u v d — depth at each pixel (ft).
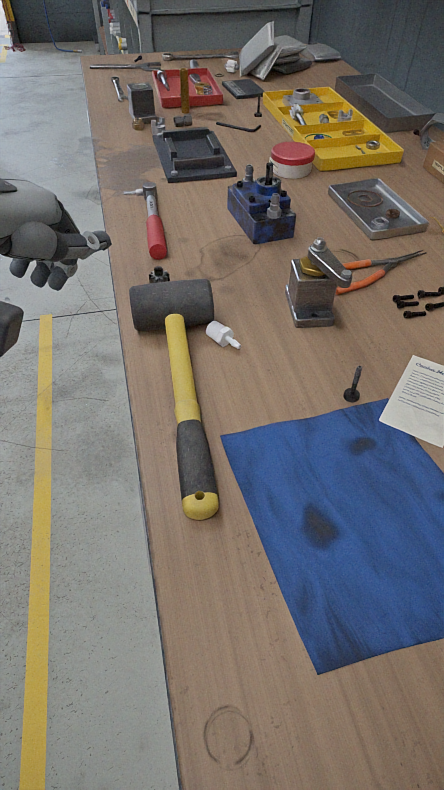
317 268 1.986
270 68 4.320
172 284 1.981
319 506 1.502
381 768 1.083
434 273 2.372
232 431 1.708
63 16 16.300
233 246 2.538
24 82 13.842
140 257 2.463
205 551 1.410
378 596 1.323
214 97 3.935
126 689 3.786
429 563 1.383
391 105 3.930
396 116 3.766
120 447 5.332
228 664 1.214
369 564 1.380
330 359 1.960
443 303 2.180
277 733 1.122
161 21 5.142
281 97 4.012
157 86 4.056
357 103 3.882
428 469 1.601
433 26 3.579
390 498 1.513
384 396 1.824
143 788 3.400
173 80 4.357
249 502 1.514
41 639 4.023
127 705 3.717
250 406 1.788
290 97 3.926
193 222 2.705
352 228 2.664
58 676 3.847
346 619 1.283
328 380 1.880
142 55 4.922
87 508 4.828
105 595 4.259
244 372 1.908
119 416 5.632
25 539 4.609
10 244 0.935
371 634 1.260
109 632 4.058
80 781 3.426
